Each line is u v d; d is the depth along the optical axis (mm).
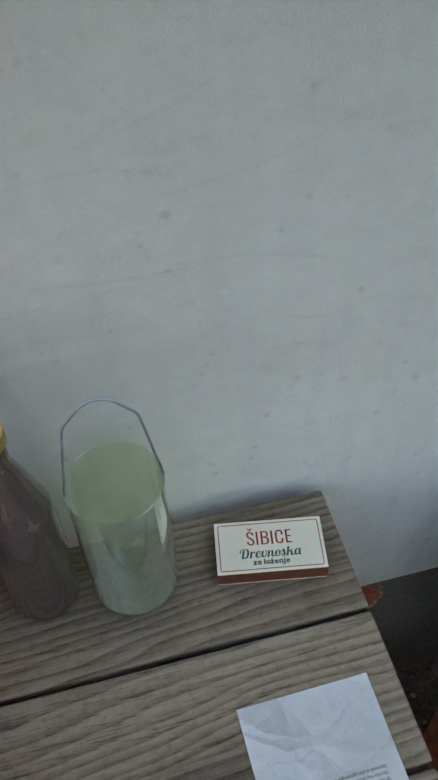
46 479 736
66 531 809
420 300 686
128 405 689
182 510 837
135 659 706
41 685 691
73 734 661
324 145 541
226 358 677
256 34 470
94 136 492
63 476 612
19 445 691
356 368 734
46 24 434
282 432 779
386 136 549
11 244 535
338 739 654
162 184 530
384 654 705
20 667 702
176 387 688
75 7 432
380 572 1085
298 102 511
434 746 922
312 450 817
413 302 686
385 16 483
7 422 665
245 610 737
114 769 641
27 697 692
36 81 456
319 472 852
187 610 738
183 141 510
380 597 1149
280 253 604
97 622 731
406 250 637
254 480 830
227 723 665
